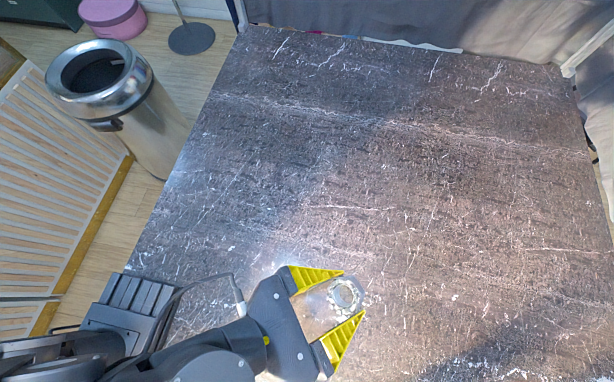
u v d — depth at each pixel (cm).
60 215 120.4
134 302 41.3
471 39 66.0
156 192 152.3
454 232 48.9
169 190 52.9
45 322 122.4
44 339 26.5
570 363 40.4
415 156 55.7
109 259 136.8
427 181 53.3
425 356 40.9
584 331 42.2
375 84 64.2
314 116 60.3
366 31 69.8
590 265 46.4
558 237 48.4
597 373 39.9
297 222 49.9
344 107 61.3
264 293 26.0
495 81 64.3
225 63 67.5
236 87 64.1
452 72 65.6
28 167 104.6
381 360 40.7
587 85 60.8
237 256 47.4
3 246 100.5
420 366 40.4
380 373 40.0
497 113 60.3
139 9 204.3
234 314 43.5
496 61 67.1
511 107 61.0
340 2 63.7
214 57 197.6
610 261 46.6
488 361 40.6
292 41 70.7
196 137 58.1
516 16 58.4
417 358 40.8
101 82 119.6
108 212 147.4
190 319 43.3
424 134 58.0
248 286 45.3
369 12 65.2
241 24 71.0
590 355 40.8
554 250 47.5
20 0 188.2
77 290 130.7
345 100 62.2
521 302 44.0
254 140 57.7
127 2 198.0
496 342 41.6
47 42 205.7
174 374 13.3
